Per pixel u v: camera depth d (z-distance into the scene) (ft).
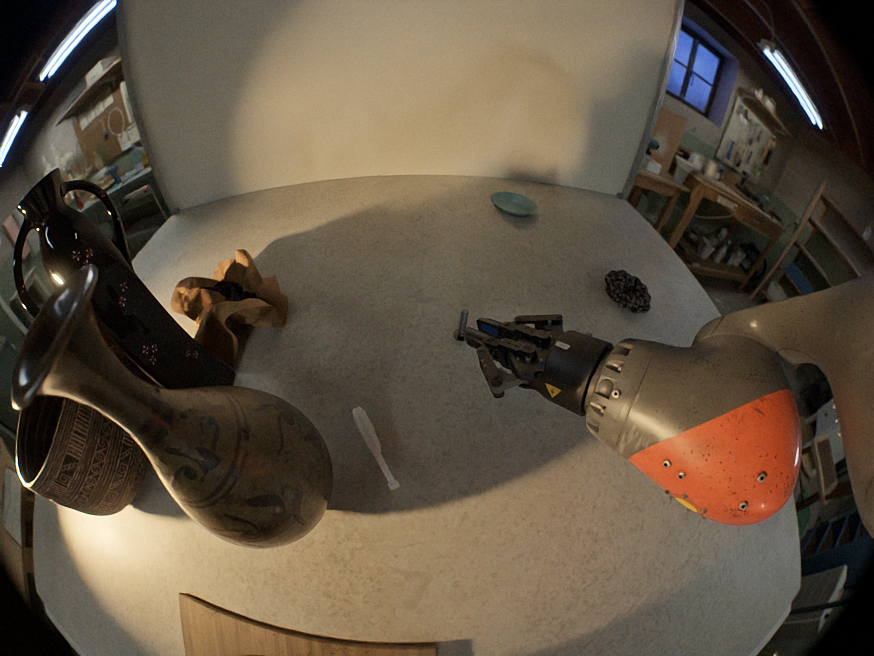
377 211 2.006
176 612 0.361
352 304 1.409
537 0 1.125
